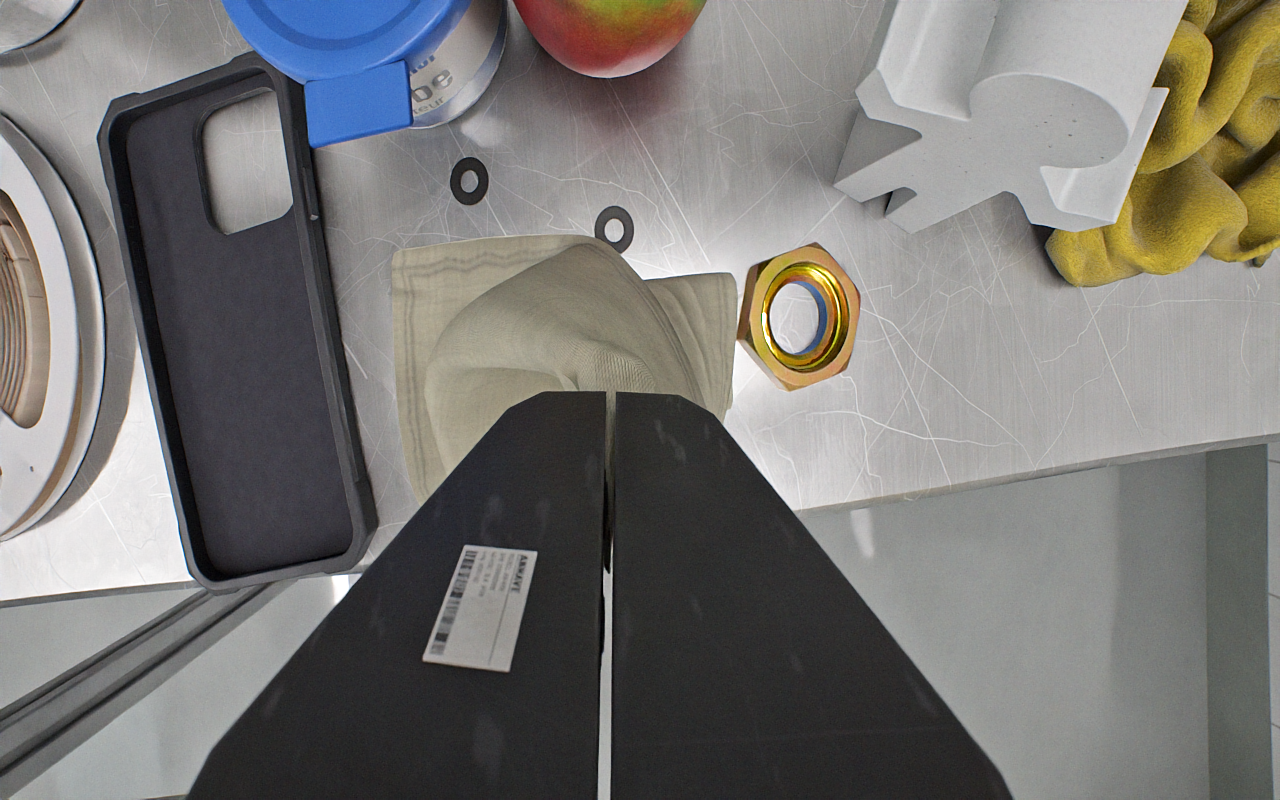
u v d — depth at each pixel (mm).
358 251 218
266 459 221
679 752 51
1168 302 212
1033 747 1141
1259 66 187
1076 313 213
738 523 75
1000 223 212
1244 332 212
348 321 220
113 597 1161
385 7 145
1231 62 179
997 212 211
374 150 215
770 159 212
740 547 72
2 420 213
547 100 212
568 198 215
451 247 216
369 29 146
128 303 222
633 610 64
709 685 57
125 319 222
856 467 220
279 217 218
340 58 145
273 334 217
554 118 213
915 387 217
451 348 149
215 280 215
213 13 212
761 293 198
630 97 211
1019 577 1113
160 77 214
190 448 222
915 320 215
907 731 53
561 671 57
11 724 396
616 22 148
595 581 67
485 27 182
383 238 217
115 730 1186
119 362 224
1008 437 218
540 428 90
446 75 179
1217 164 203
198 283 215
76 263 219
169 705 1177
